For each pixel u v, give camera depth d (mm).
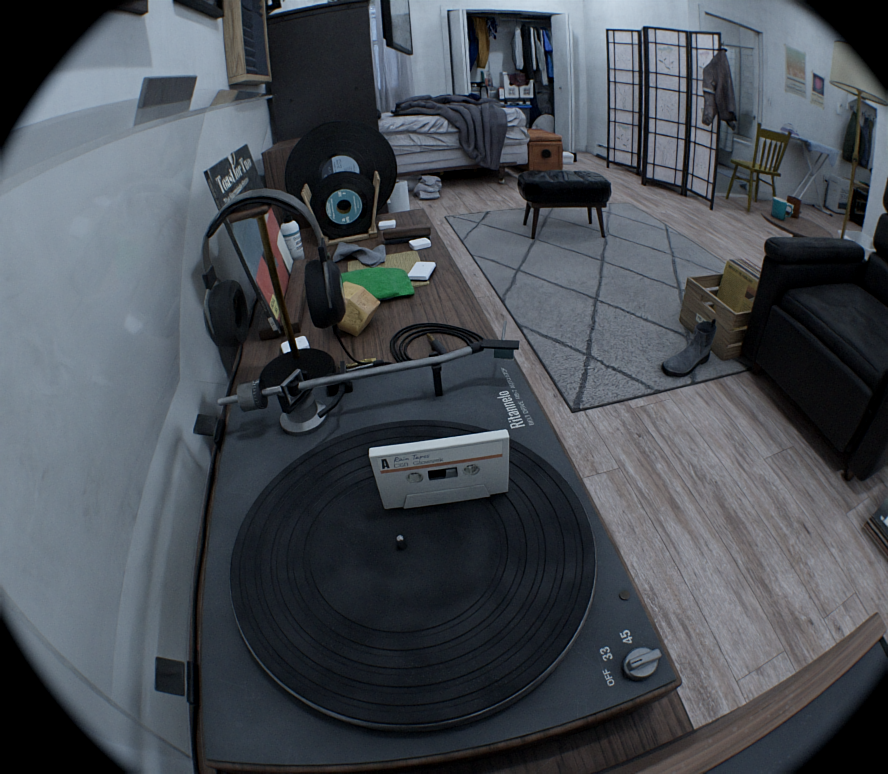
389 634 283
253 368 704
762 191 4084
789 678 135
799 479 1278
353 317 733
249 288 1070
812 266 1427
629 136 4370
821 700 87
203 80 710
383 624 288
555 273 2522
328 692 246
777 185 4067
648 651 269
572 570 315
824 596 919
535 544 336
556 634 276
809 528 1118
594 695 254
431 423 448
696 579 1073
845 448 1172
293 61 1299
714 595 1023
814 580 972
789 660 804
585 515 353
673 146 3732
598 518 377
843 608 865
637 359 1860
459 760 237
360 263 990
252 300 1087
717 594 1023
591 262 2631
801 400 1369
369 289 845
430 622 289
